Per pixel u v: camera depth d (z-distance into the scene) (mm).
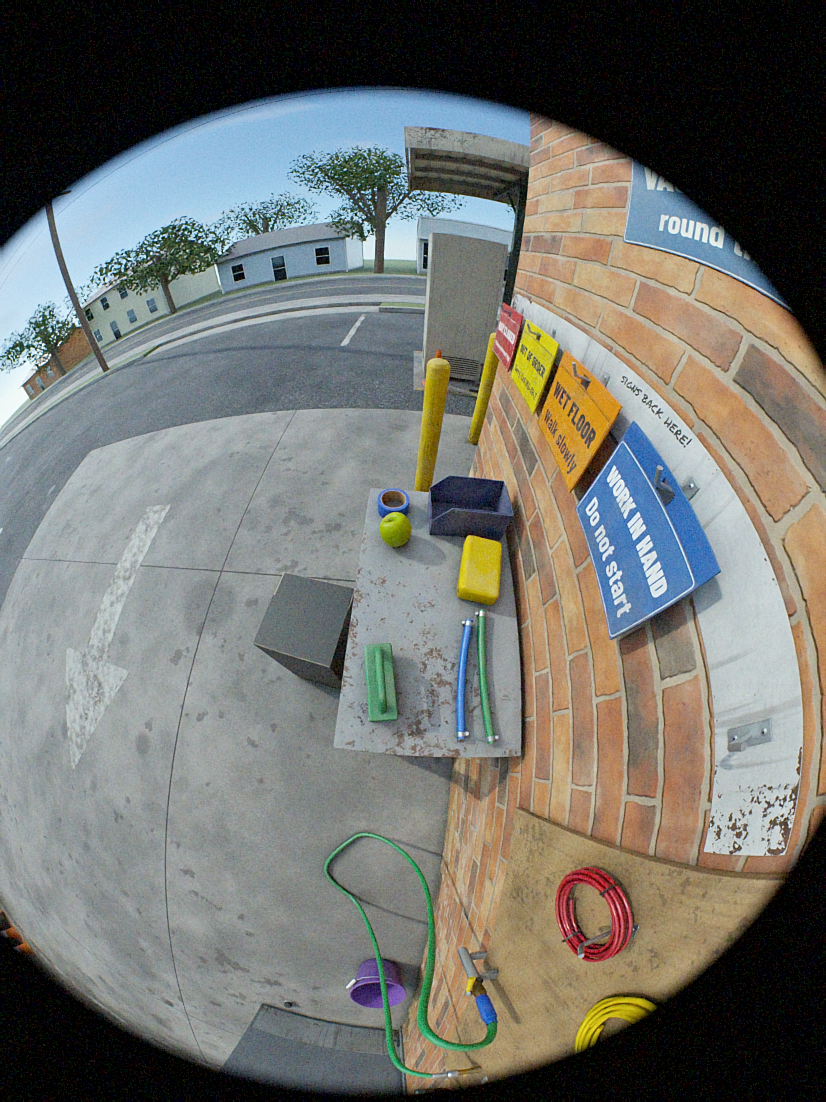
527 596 739
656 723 248
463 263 1606
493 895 492
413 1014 398
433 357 2670
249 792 1207
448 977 423
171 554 1881
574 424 422
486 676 673
